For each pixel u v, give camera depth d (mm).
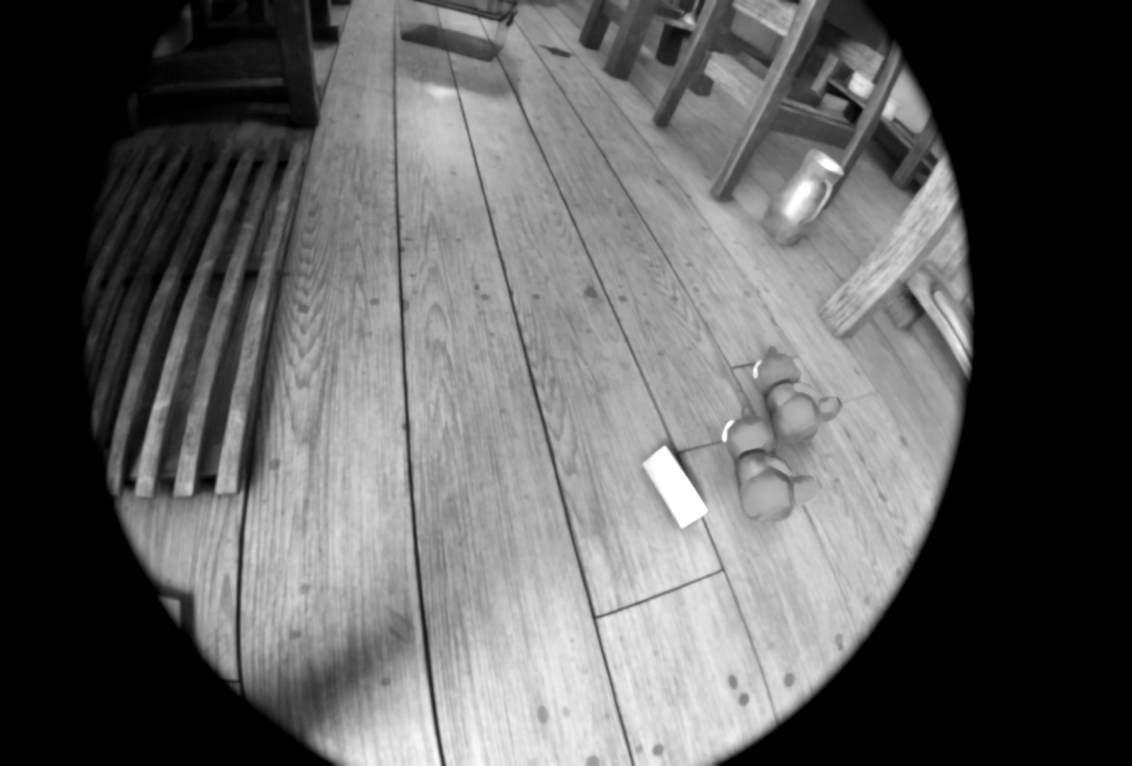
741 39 3550
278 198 754
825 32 1176
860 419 770
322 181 866
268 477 483
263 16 1250
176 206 683
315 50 1312
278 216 722
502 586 469
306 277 693
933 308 743
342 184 873
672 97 1363
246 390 510
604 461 601
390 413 575
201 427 465
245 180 779
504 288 780
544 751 369
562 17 2291
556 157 1149
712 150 1463
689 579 515
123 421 436
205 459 458
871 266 819
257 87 990
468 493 530
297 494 480
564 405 646
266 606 397
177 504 431
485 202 961
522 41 1796
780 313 929
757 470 561
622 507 562
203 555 407
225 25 1228
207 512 437
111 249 592
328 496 488
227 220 692
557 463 584
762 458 570
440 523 499
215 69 819
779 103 1000
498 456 571
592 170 1147
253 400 538
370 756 332
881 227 1467
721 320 861
